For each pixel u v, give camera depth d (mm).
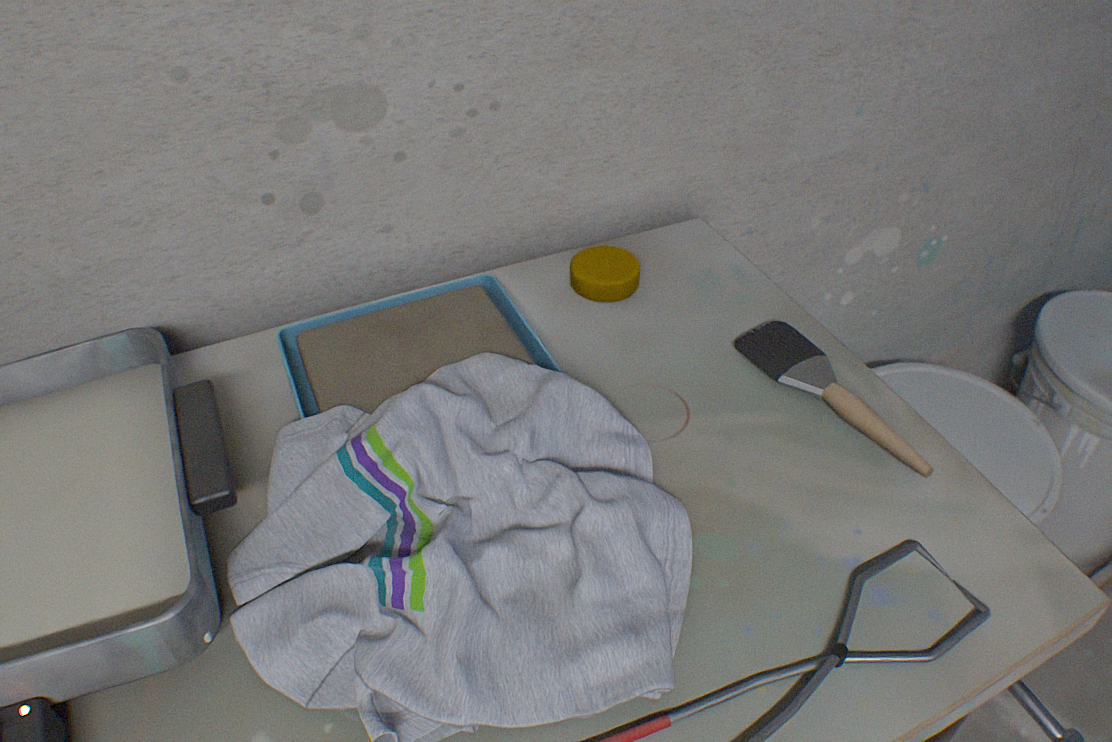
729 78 828
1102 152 1208
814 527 577
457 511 547
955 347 1327
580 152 805
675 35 773
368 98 683
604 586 518
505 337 697
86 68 567
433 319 716
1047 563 544
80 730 447
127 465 564
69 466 562
